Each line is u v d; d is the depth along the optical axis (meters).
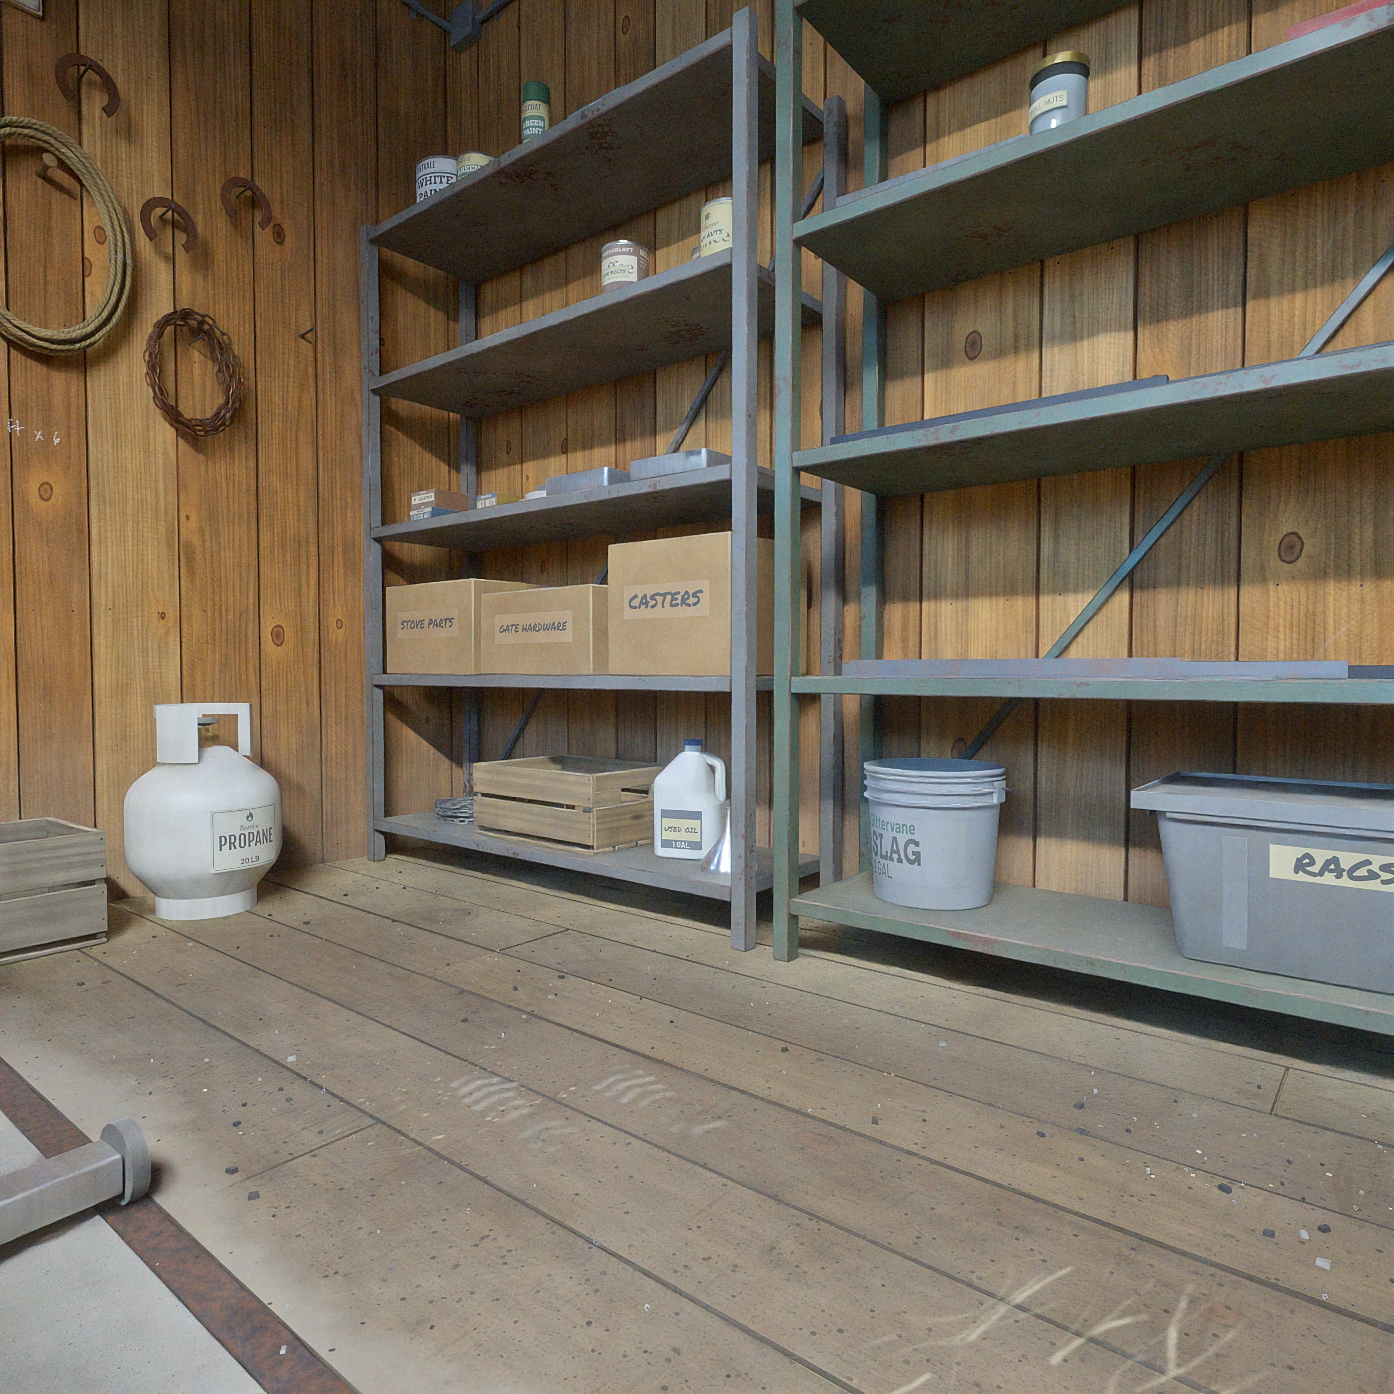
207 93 2.202
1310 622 1.439
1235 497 1.500
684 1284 0.781
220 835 1.885
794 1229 0.858
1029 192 1.429
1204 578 1.531
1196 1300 0.762
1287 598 1.458
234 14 2.247
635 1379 0.676
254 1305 0.754
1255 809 1.185
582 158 2.039
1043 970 1.596
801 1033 1.321
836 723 1.937
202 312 2.204
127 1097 1.115
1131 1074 1.187
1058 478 1.678
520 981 1.538
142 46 2.090
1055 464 1.568
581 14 2.430
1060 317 1.668
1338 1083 1.160
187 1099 1.116
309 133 2.403
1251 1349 0.707
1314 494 1.431
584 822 2.002
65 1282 0.783
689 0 2.197
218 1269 0.799
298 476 2.400
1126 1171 0.956
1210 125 1.253
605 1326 0.730
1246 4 1.472
